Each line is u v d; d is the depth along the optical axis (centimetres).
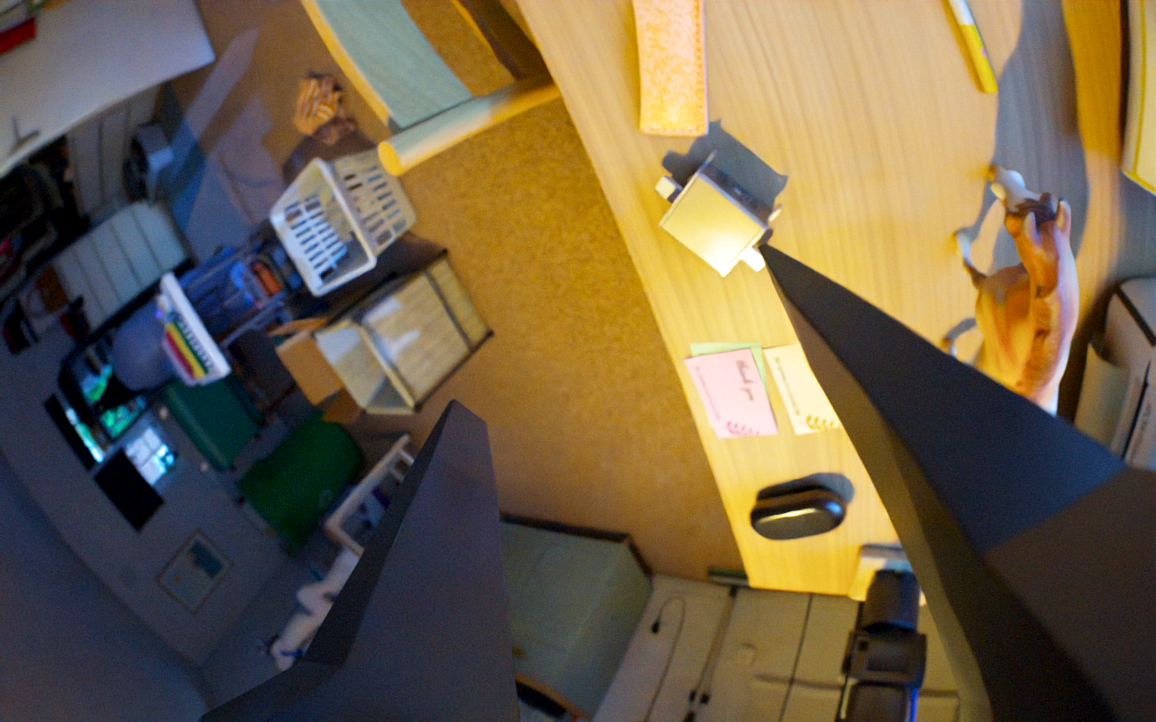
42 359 193.2
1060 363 11.0
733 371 34.8
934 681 119.3
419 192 137.3
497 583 8.7
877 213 23.0
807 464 37.2
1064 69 11.9
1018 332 12.1
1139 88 7.6
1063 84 12.4
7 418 158.5
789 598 181.3
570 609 180.2
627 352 140.8
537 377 167.4
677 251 31.0
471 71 103.3
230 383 202.1
